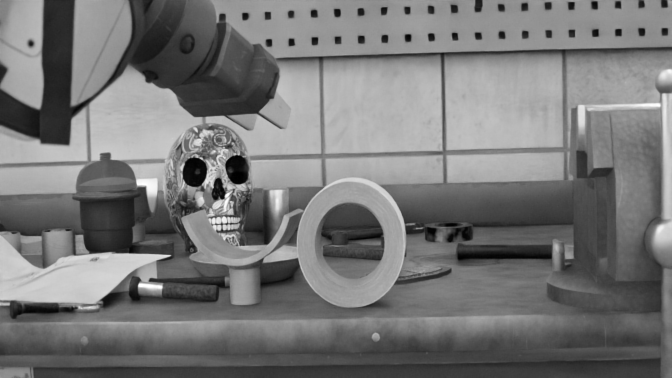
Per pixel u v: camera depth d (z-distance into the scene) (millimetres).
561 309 1097
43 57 685
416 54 1780
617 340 1069
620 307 1077
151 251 1499
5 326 1116
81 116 1829
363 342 1088
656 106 1020
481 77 1775
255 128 1809
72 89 716
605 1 1732
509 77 1772
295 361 1096
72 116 769
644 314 1066
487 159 1784
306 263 1145
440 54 1778
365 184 1133
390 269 1137
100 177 1489
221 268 1281
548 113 1771
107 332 1108
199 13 1005
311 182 1808
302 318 1098
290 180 1811
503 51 1770
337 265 1419
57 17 673
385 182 1799
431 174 1792
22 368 1165
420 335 1084
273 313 1128
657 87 948
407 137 1791
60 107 704
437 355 1085
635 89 1758
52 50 684
